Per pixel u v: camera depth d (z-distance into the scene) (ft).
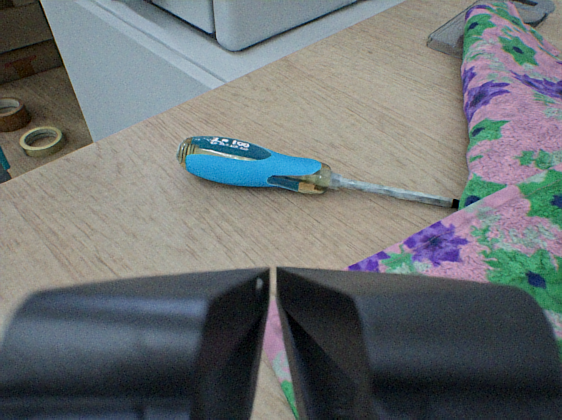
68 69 2.433
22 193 0.984
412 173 1.072
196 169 0.968
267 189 1.017
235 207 0.974
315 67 1.419
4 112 4.004
